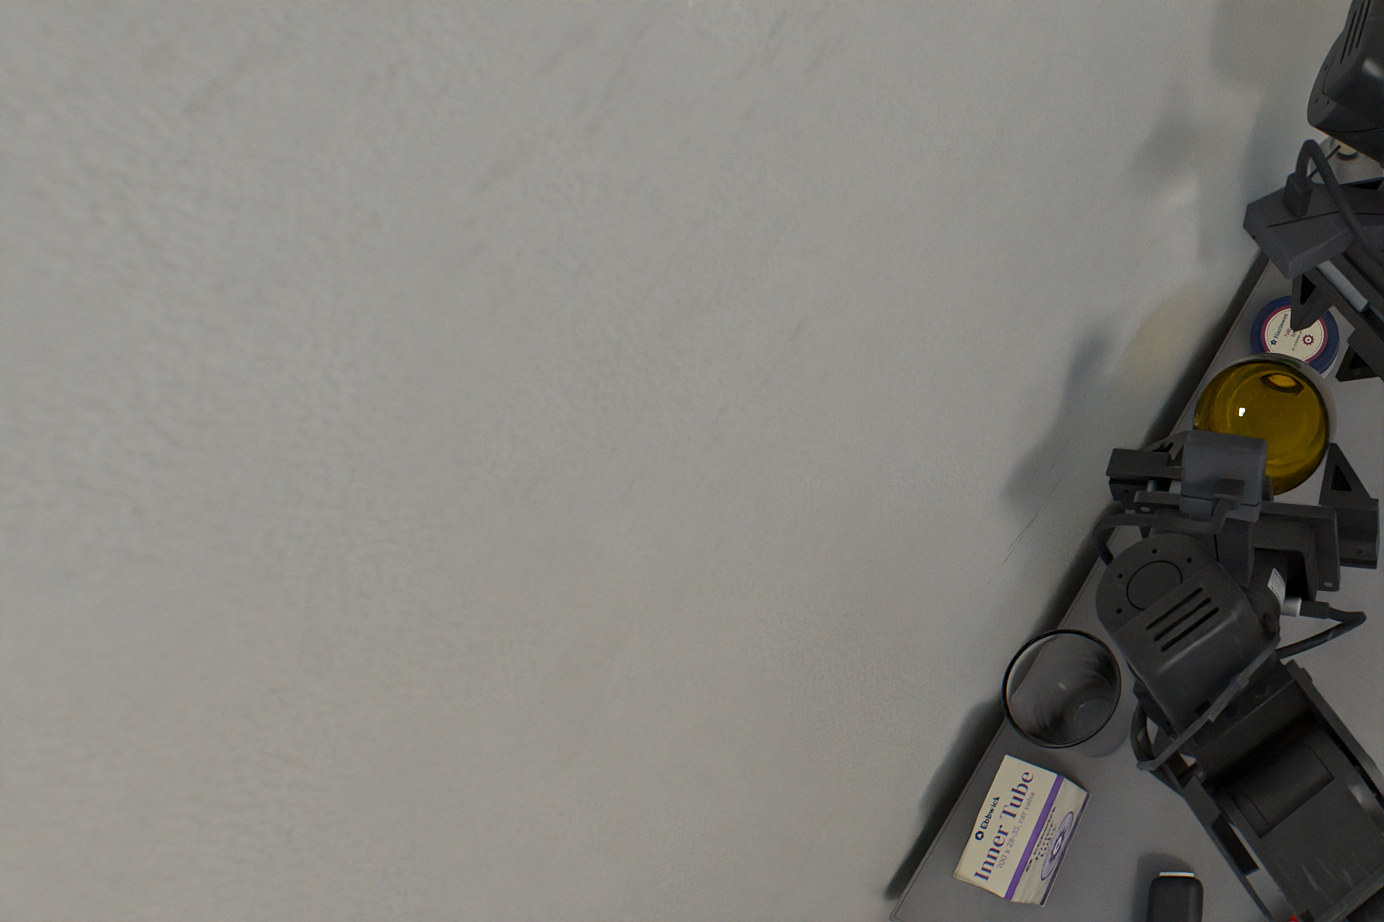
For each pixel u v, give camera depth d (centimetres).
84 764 32.3
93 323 27.9
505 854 47.8
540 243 37.0
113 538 30.2
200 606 32.6
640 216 40.2
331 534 34.9
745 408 49.4
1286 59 91.1
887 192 52.0
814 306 50.7
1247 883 55.9
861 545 63.0
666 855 58.7
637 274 41.1
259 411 31.6
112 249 27.6
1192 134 80.3
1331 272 67.9
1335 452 72.4
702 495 49.3
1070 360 77.5
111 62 26.4
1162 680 55.7
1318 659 91.5
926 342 60.2
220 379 30.5
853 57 46.4
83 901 34.2
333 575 35.5
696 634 53.1
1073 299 73.9
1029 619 91.5
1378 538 72.1
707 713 56.6
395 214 32.5
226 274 29.6
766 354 49.2
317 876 40.0
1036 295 69.1
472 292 35.6
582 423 41.7
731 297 45.9
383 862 42.2
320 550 34.8
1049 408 77.7
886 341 56.8
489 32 32.7
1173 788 62.3
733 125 42.2
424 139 32.4
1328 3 94.7
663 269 42.1
